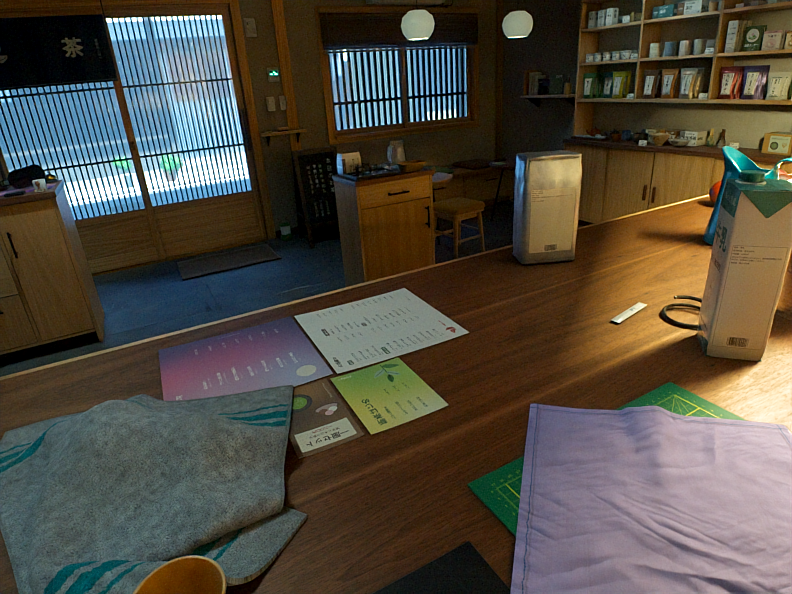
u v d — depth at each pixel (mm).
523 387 596
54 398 640
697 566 359
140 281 3875
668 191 3585
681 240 1054
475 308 810
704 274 876
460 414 557
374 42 4547
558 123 4765
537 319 759
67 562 383
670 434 488
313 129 4589
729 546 371
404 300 856
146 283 3822
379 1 4369
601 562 369
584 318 751
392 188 2922
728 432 489
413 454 502
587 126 4382
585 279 891
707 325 626
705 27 3359
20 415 608
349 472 484
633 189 3865
